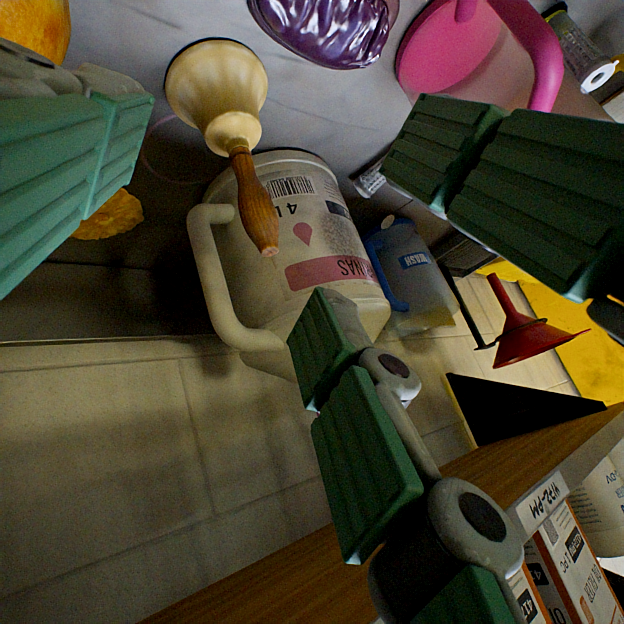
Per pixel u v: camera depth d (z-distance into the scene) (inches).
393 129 17.81
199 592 15.94
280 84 13.94
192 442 19.82
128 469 17.52
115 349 19.59
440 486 2.49
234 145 12.05
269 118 15.10
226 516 19.18
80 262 19.13
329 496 3.01
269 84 13.80
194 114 12.44
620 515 21.33
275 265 14.65
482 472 20.47
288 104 14.80
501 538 2.30
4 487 14.72
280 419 23.72
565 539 15.75
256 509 20.26
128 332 19.06
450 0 12.67
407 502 2.46
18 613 13.47
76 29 10.51
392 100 16.26
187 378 21.24
